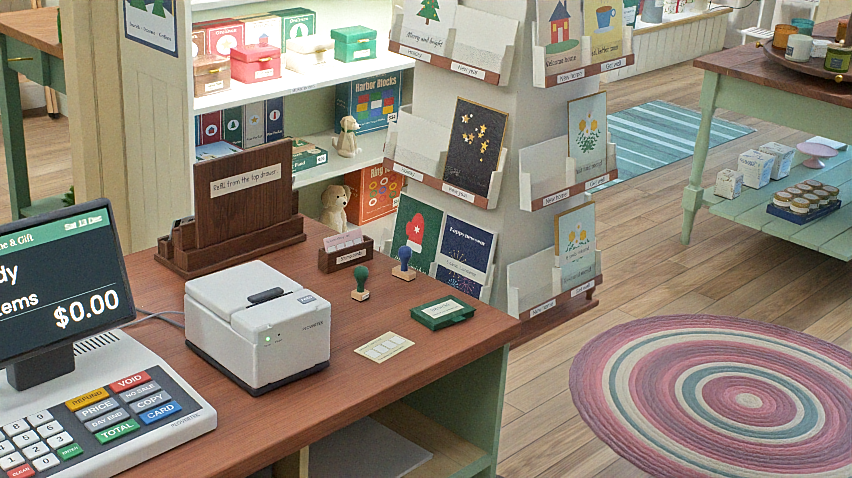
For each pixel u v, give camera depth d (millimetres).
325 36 3943
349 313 1884
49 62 3552
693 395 3428
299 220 2115
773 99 4051
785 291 4157
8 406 1473
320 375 1697
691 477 3042
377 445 2017
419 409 2136
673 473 3049
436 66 2203
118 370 1571
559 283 2309
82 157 3404
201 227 1946
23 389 1505
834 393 3491
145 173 3448
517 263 2220
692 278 4211
